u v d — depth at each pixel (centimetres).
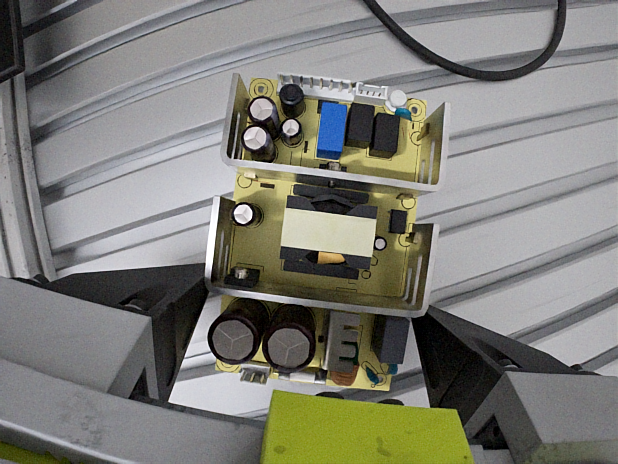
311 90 13.4
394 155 13.8
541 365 8.2
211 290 11.1
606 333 14.4
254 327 11.1
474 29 14.1
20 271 12.2
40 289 6.4
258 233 13.9
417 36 14.1
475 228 14.3
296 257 11.5
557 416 6.0
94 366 5.2
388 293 13.9
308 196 13.4
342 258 11.6
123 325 6.2
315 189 13.3
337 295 12.4
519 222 14.3
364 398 14.7
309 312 13.7
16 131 13.3
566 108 14.2
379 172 13.8
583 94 14.1
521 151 14.2
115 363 5.4
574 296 14.3
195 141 15.4
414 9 14.2
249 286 11.7
